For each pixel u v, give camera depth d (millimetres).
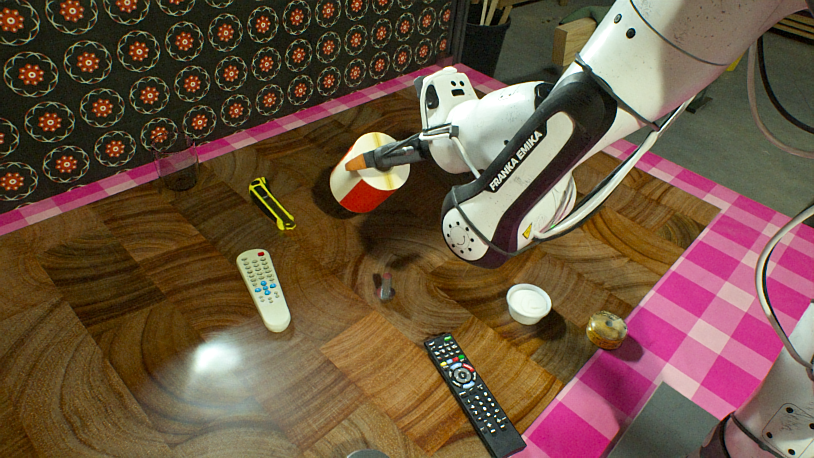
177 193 1063
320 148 1239
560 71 3827
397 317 876
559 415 769
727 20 392
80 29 911
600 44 455
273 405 735
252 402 735
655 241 1099
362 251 988
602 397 799
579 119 457
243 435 698
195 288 880
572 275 996
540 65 3875
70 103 959
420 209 1102
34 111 923
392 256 986
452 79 686
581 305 939
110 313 825
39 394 713
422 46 1583
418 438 720
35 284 853
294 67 1280
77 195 1029
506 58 3911
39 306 822
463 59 3402
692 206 1210
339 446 700
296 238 997
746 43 414
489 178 535
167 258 925
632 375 836
